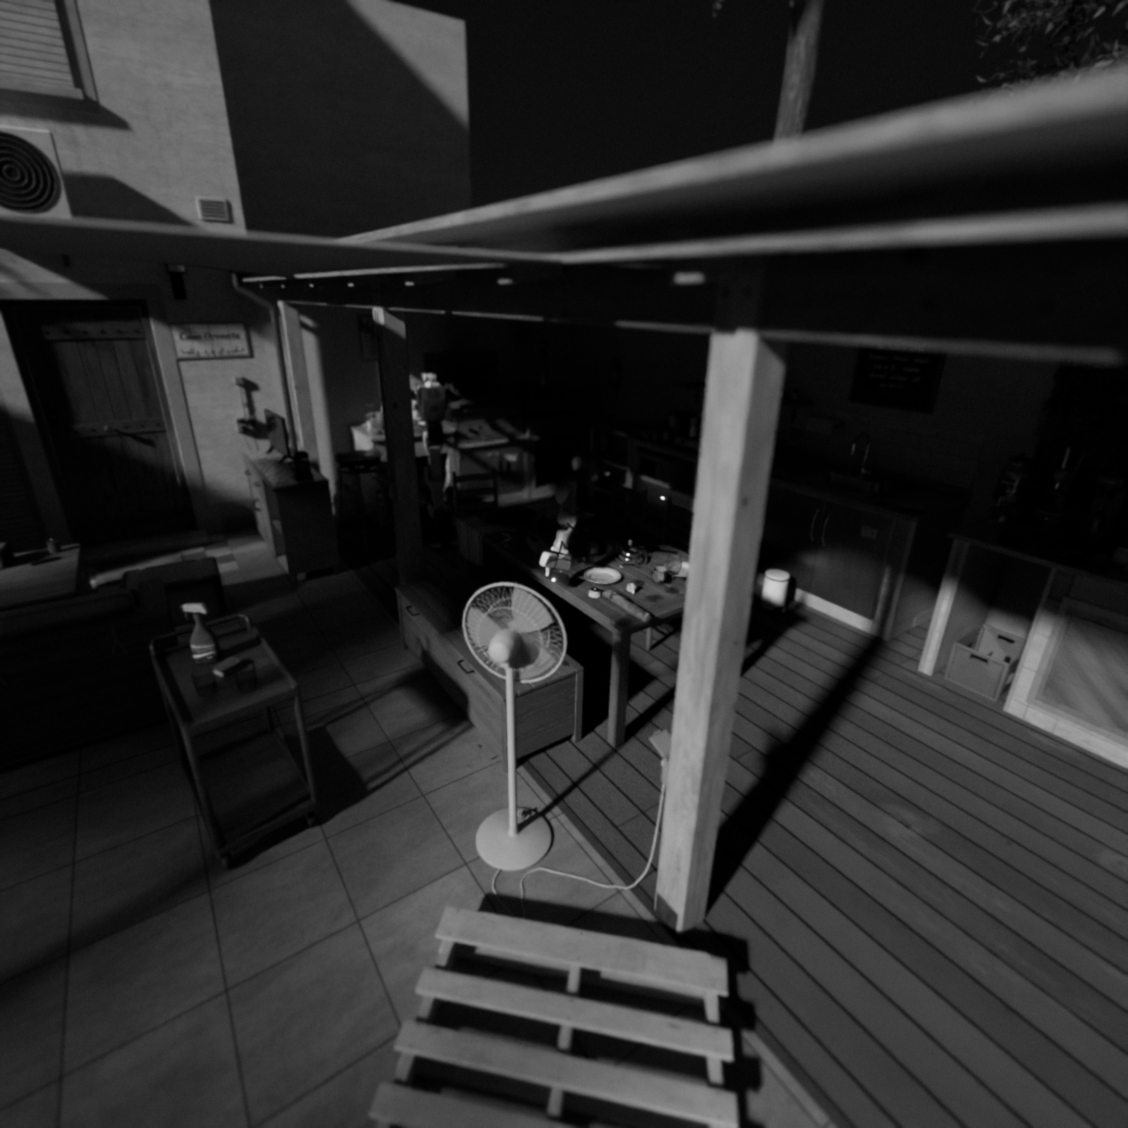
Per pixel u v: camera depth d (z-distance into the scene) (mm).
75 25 4363
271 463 5236
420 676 3775
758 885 2457
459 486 6514
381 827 2707
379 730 3307
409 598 3755
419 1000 2047
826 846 2634
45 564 4247
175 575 4338
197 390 5486
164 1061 1879
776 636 4254
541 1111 1772
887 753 3175
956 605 3678
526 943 2108
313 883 2448
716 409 1600
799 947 2225
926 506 4052
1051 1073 1871
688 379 6082
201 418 5572
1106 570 3048
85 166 4624
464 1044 1821
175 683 2481
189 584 4268
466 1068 1849
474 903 2374
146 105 4706
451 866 2526
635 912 2345
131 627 3081
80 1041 1927
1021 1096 1816
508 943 2107
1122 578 2963
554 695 3032
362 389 6293
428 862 2543
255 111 7463
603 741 3240
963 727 3370
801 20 7064
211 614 4409
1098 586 3029
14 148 4136
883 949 2220
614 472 7357
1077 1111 1785
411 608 3755
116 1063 1873
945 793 2921
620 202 1236
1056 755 3170
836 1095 1814
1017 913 2354
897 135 887
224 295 5373
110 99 4585
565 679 3040
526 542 3786
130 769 3022
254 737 3049
